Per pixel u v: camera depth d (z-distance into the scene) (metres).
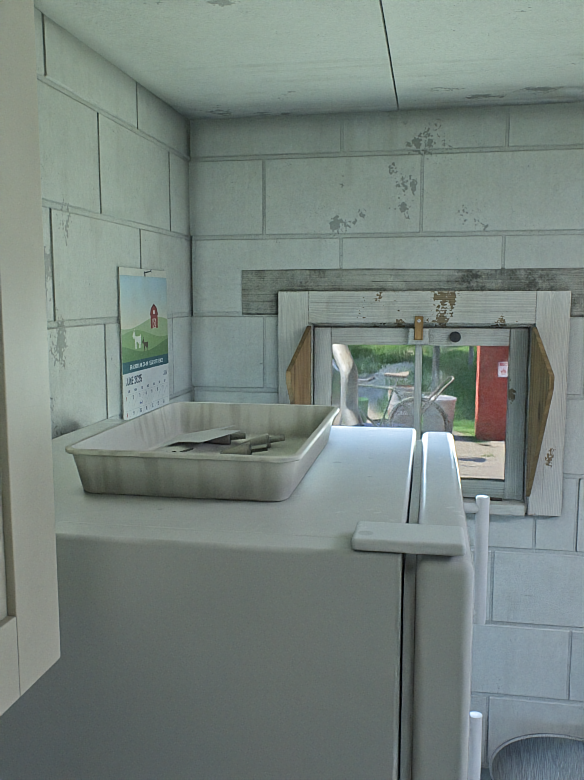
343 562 0.683
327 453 1.104
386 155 1.877
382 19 1.248
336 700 0.701
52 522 0.668
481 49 1.398
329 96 1.727
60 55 1.282
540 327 1.843
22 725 0.766
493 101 1.772
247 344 1.999
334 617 0.691
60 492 0.886
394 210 1.888
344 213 1.912
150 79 1.590
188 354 2.005
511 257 1.852
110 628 0.734
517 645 1.969
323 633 0.695
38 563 0.645
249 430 1.220
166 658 0.727
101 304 1.466
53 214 1.272
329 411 1.195
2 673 0.594
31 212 0.621
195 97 1.735
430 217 1.875
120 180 1.543
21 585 0.618
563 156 1.802
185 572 0.712
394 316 1.903
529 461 1.842
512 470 1.921
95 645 0.739
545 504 1.893
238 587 0.704
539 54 1.427
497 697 1.998
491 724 2.008
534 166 1.817
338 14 1.224
